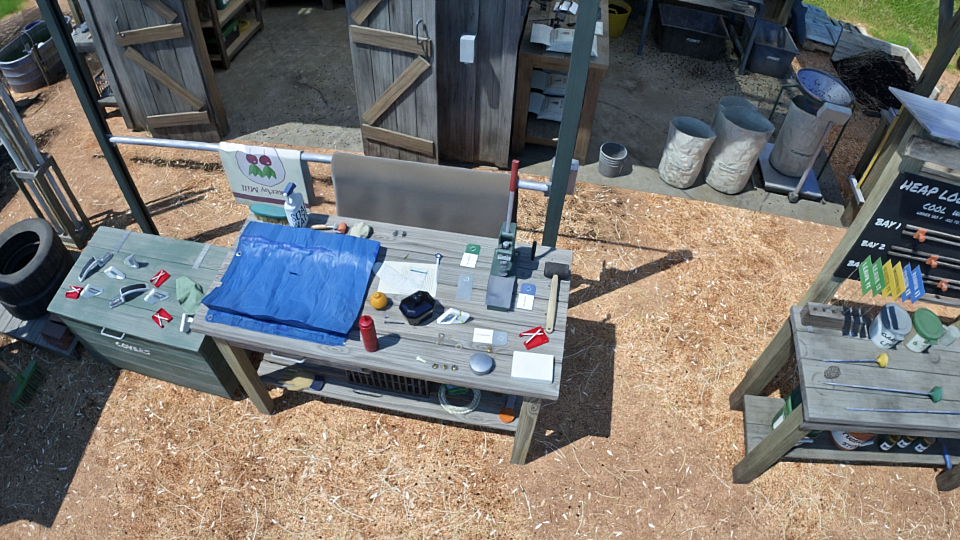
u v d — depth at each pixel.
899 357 2.188
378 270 2.410
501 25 3.256
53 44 4.914
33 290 2.859
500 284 2.334
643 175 4.156
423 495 2.647
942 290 2.122
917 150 1.685
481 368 2.096
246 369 2.526
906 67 5.205
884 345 2.196
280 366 2.782
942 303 2.184
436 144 3.815
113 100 4.328
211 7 4.445
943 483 2.557
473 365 2.102
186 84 3.818
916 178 1.788
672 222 3.859
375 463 2.740
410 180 2.627
